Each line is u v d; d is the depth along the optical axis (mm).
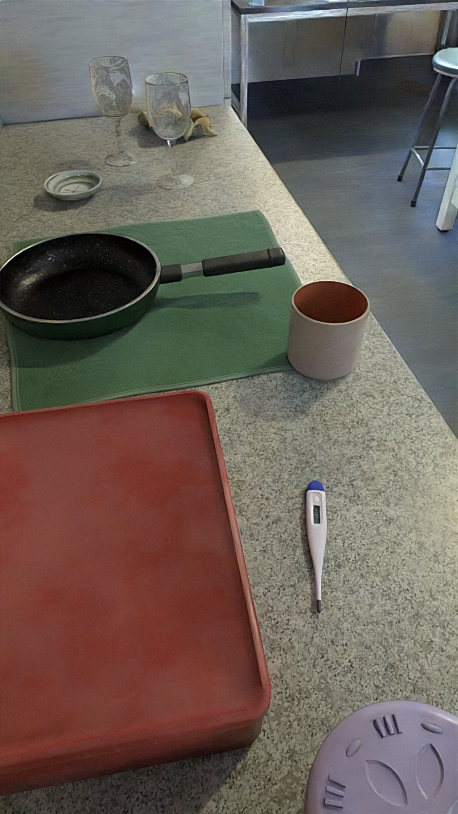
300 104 3926
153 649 333
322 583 437
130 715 308
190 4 1096
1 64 1097
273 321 673
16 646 335
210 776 348
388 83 4239
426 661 395
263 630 412
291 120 3704
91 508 404
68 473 427
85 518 398
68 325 609
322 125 3633
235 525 384
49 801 340
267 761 353
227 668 325
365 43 4631
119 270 749
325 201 2870
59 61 1115
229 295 713
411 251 2513
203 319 678
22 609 351
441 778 289
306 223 848
